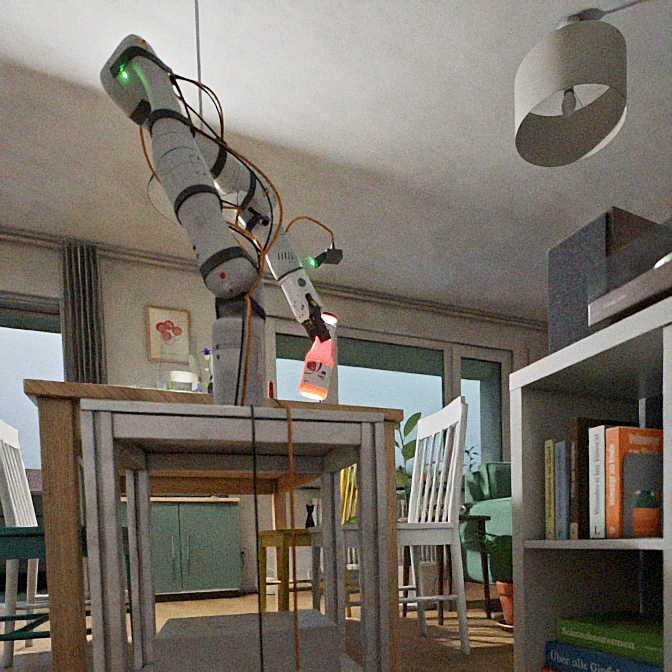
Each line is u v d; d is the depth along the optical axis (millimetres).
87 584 3503
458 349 4739
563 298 1100
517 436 1133
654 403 1238
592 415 1198
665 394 804
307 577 4225
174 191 918
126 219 3184
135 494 1070
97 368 3408
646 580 1271
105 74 930
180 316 3771
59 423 1067
